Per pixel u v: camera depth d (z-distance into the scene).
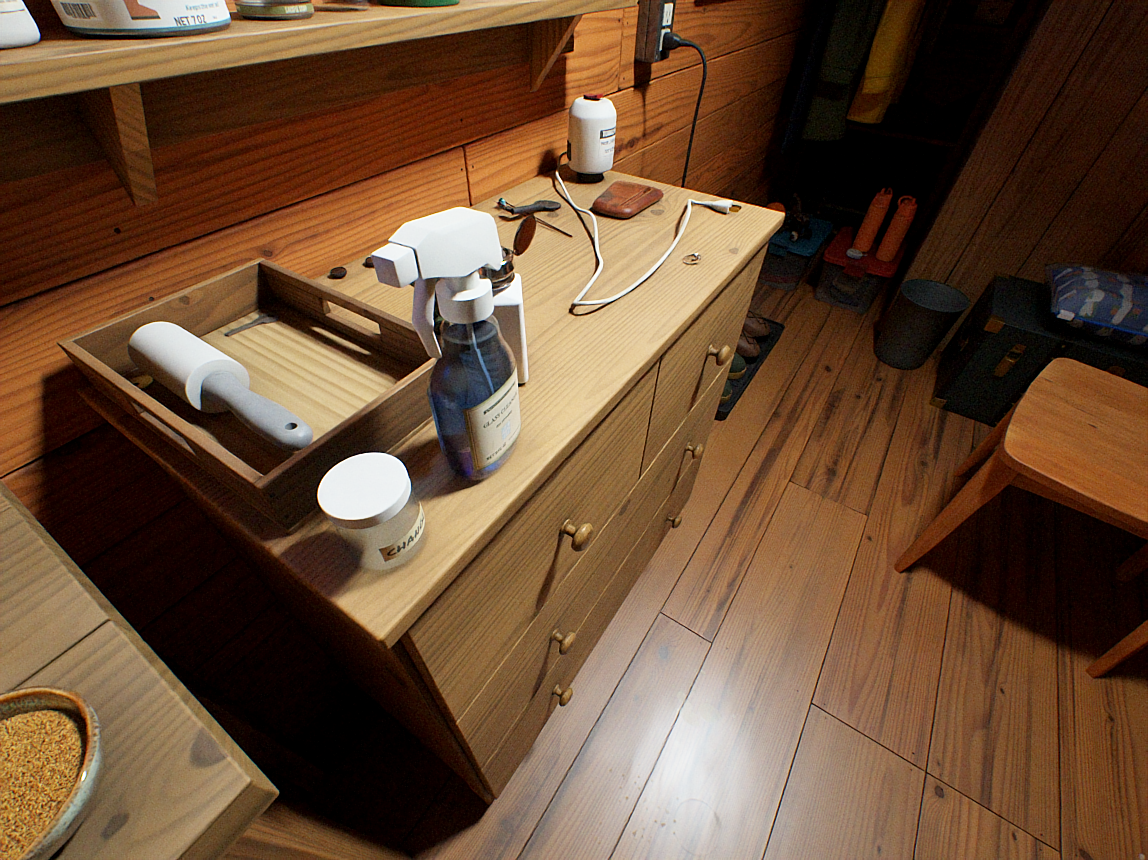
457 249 0.286
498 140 0.807
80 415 0.493
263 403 0.407
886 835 0.935
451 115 0.712
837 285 2.233
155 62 0.340
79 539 0.538
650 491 0.878
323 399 0.465
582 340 0.552
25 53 0.303
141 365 0.446
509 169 0.856
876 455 1.624
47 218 0.418
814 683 1.124
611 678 1.122
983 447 1.460
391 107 0.632
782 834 0.933
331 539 0.367
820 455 1.619
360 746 1.017
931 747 1.039
